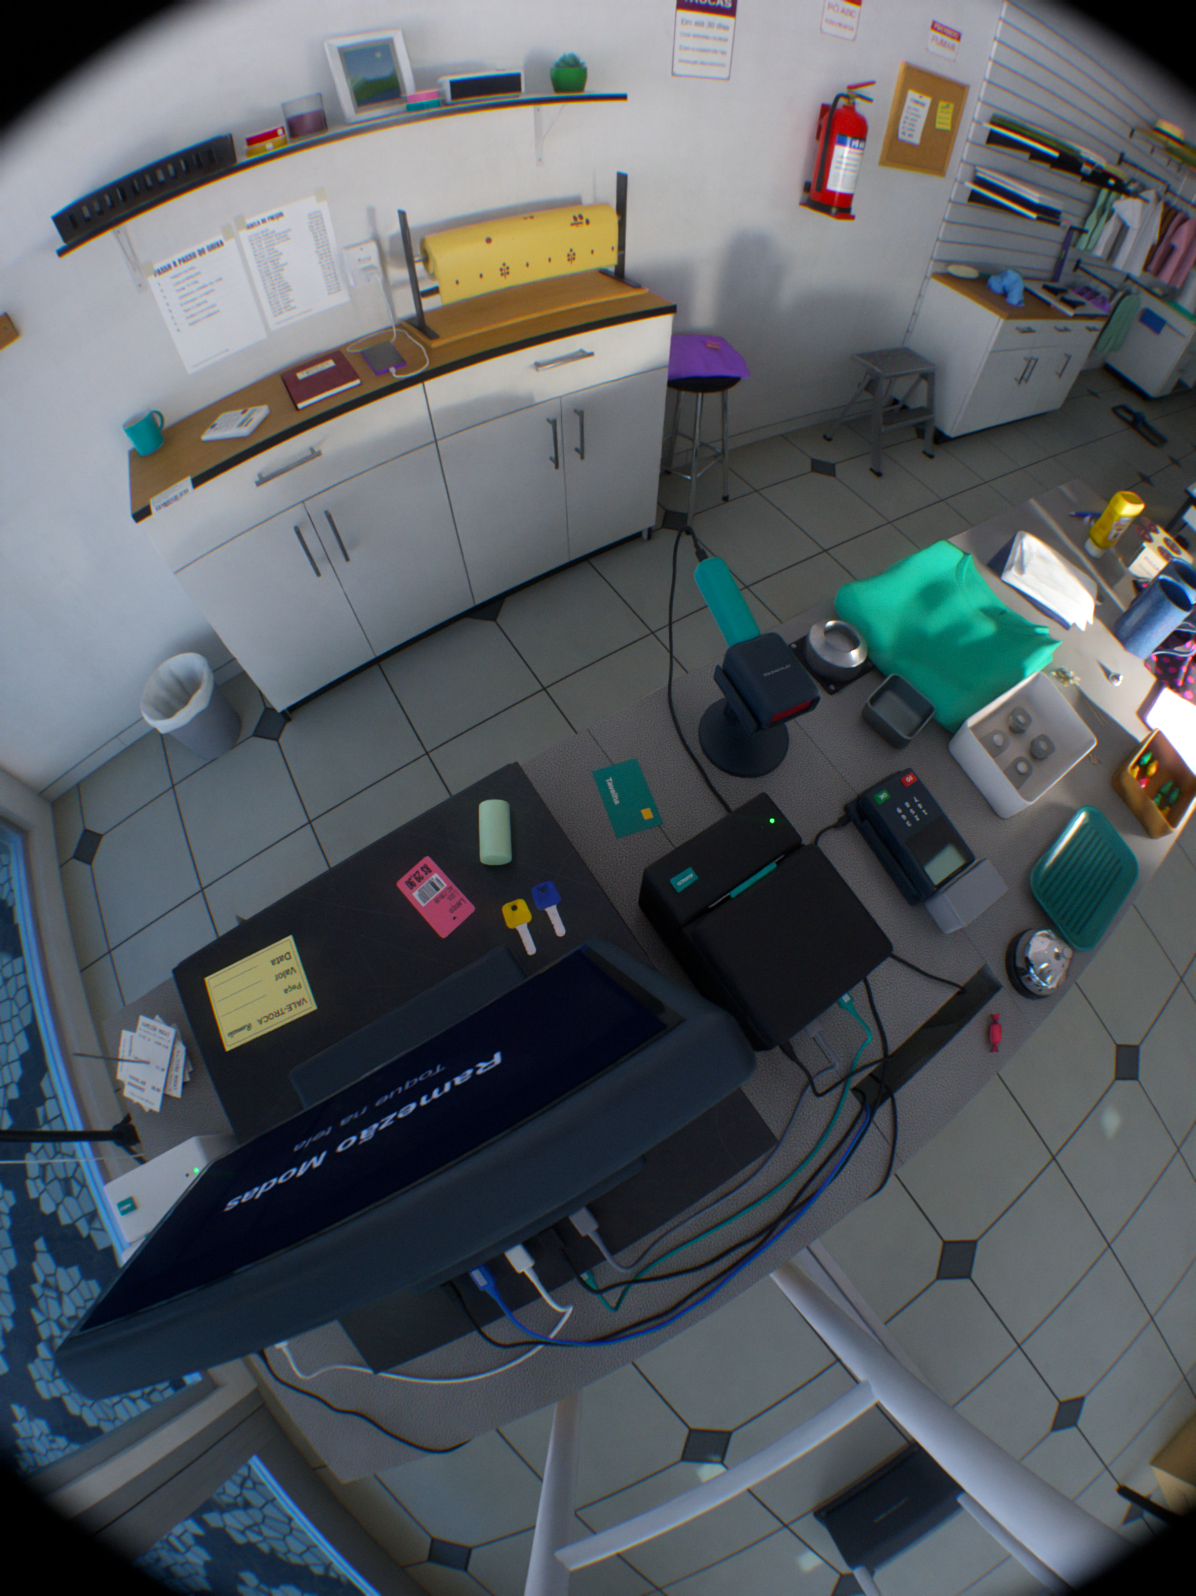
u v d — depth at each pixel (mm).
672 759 710
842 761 715
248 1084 455
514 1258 390
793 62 931
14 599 1096
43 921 1369
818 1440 277
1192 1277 1051
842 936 490
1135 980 1482
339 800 1674
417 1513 850
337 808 1664
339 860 1601
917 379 2269
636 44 795
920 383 2373
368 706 1806
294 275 986
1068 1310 1078
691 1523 871
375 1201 177
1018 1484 139
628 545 2105
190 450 1033
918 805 643
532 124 924
